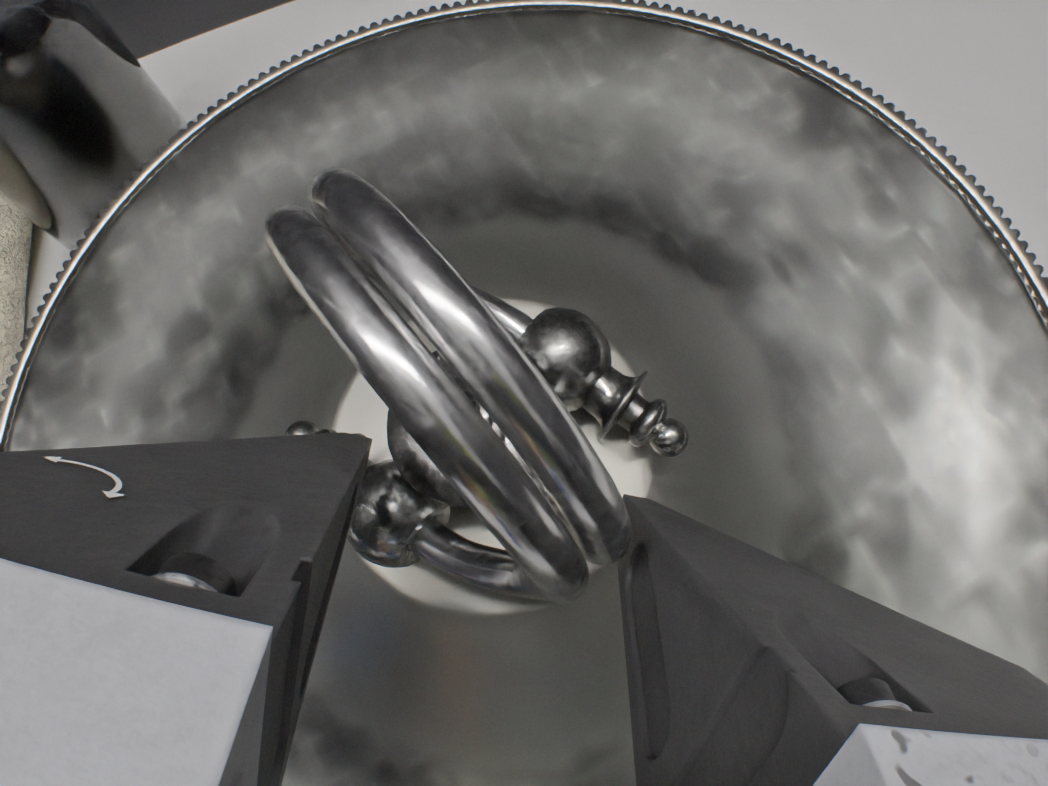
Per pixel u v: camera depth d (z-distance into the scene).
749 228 0.169
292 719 0.068
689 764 0.070
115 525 0.052
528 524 0.073
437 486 0.112
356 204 0.075
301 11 0.324
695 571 0.079
